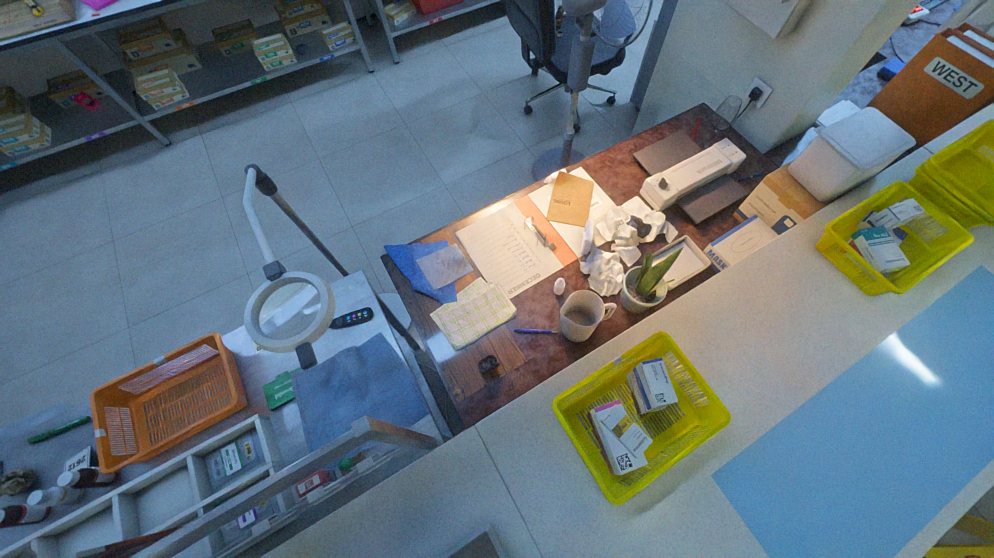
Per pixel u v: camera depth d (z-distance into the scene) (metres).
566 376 0.923
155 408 1.053
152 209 2.314
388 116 2.664
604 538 0.784
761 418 0.886
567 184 1.463
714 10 1.504
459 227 1.396
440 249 1.346
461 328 1.220
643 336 0.968
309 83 2.799
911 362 0.945
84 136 2.267
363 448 1.007
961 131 1.283
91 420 1.038
